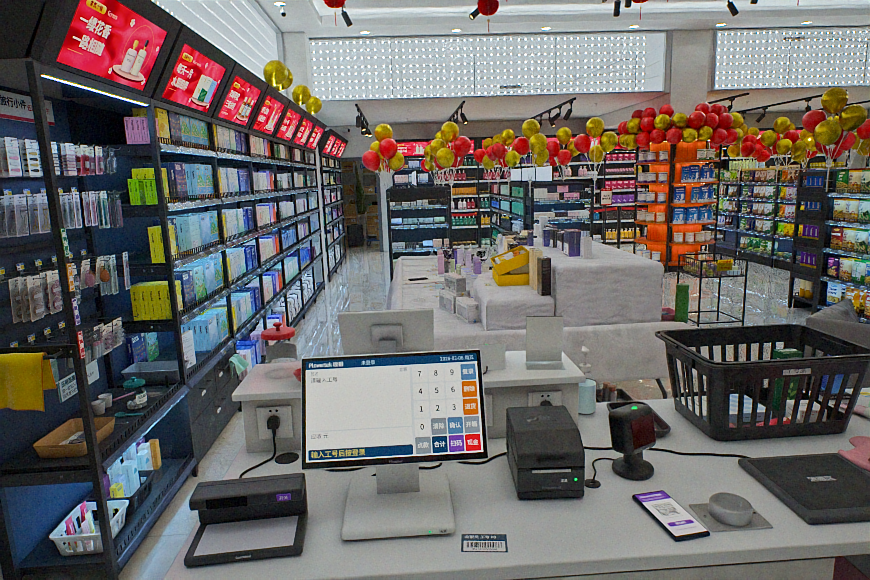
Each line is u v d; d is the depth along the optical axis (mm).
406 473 1202
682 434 1479
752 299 6885
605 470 1314
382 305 7267
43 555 2325
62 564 2265
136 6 2299
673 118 8261
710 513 1122
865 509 1105
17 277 2132
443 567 1007
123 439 2388
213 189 3718
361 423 1126
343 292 8201
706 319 6050
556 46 8455
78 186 2825
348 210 14056
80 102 2914
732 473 1282
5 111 2319
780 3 7998
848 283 5514
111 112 3185
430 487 1223
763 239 9739
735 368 1342
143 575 2364
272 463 1402
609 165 12497
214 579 996
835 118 8548
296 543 1056
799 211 6157
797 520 1104
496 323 3025
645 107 9617
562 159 8247
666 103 8795
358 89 8407
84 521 2333
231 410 3809
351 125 12058
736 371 1366
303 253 7063
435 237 7539
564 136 8304
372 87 8412
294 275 6310
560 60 8497
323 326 6318
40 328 2486
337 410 1130
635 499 1184
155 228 2927
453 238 12595
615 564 1018
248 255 4495
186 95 3159
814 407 1476
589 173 12163
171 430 3119
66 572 2399
